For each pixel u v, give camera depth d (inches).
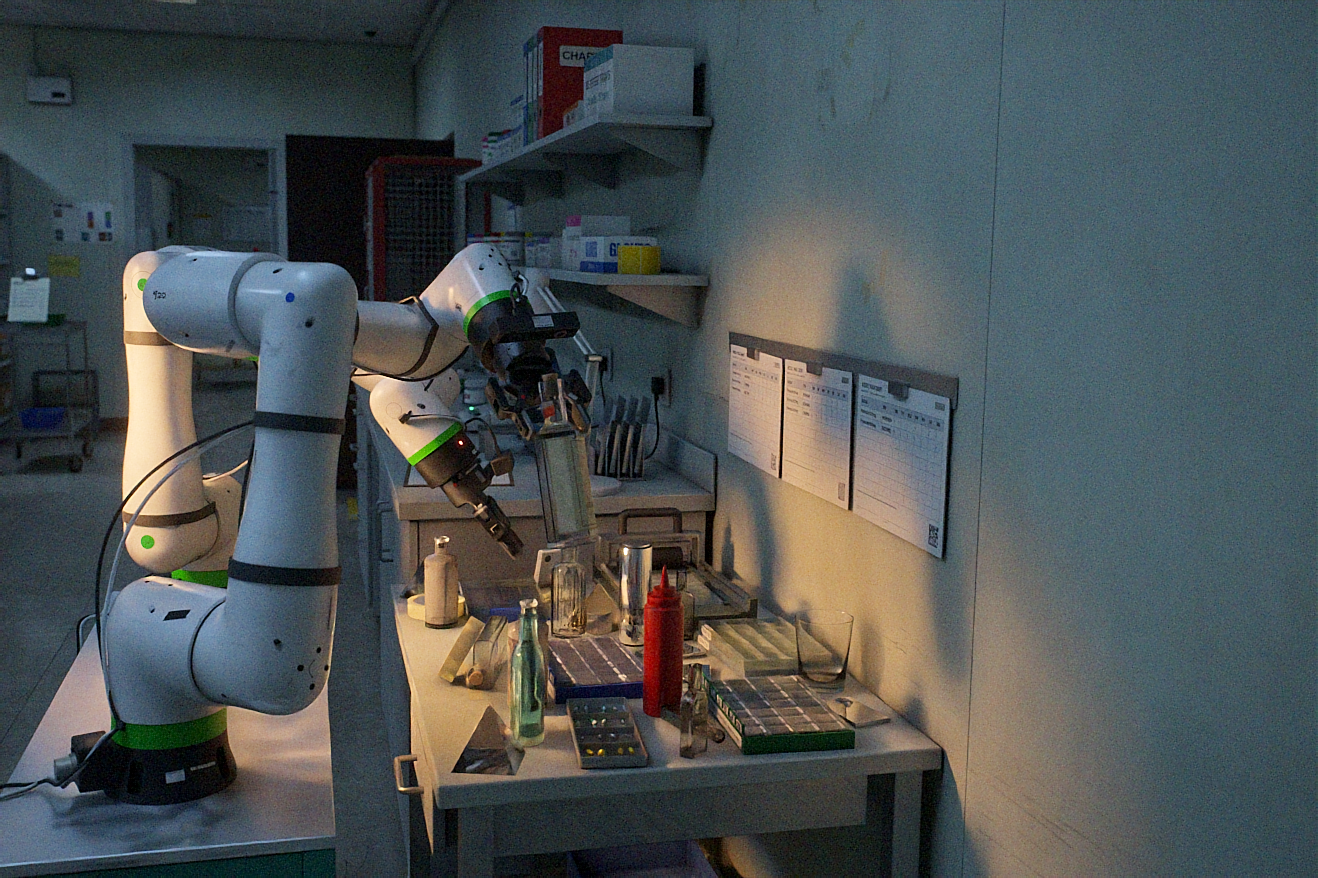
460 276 76.85
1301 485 44.76
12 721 156.72
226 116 394.65
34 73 378.37
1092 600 56.80
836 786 71.79
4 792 65.01
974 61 66.11
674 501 108.51
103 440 379.09
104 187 389.41
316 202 296.68
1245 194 47.21
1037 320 60.73
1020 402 62.28
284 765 68.79
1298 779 45.15
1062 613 59.09
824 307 85.80
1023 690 62.44
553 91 132.21
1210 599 49.36
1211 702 49.41
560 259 139.23
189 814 62.76
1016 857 63.35
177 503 86.38
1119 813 55.18
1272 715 46.30
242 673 59.98
